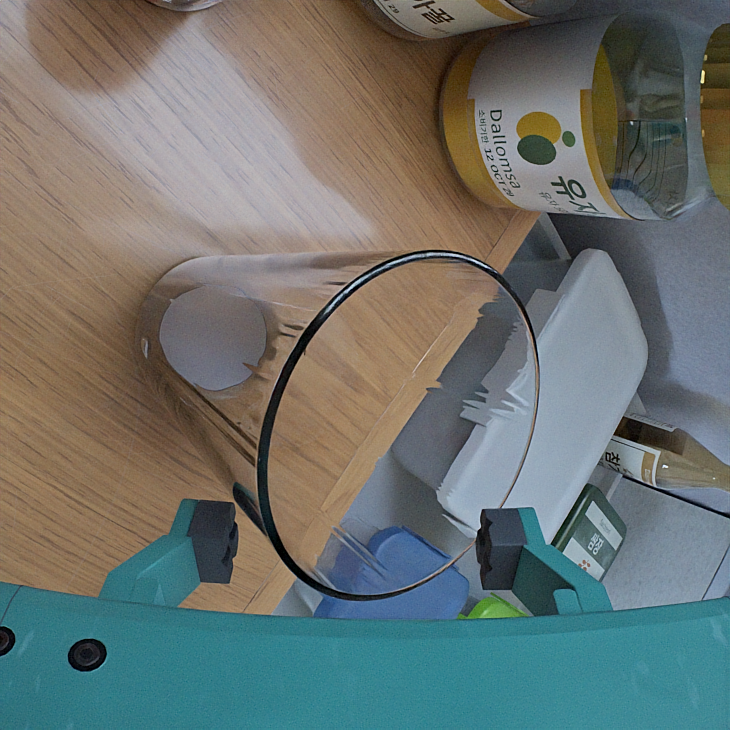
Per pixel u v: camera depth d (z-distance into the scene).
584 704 0.098
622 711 0.095
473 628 0.116
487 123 0.274
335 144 0.271
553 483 0.455
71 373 0.221
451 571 0.445
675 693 0.097
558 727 0.094
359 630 0.115
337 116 0.268
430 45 0.291
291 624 0.116
